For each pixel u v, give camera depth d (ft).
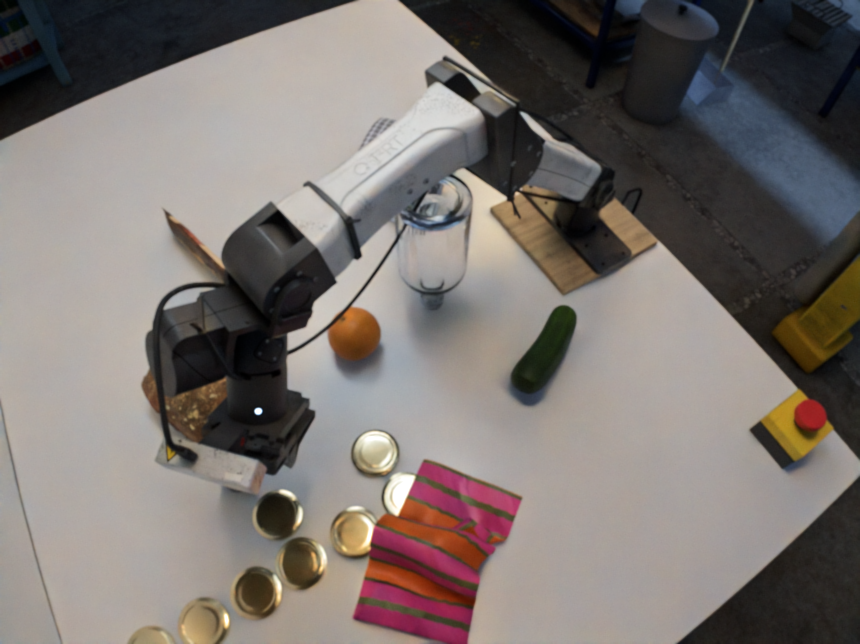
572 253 2.771
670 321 2.630
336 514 2.178
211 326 1.416
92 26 8.752
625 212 2.914
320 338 2.570
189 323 1.285
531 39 8.304
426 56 3.658
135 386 2.439
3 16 7.349
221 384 2.154
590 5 7.404
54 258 2.804
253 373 1.606
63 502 2.167
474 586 1.908
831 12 8.492
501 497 2.181
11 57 7.217
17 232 2.902
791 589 4.425
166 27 8.595
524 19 8.602
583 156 2.275
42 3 7.701
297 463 2.278
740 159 7.050
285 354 1.664
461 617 1.961
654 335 2.591
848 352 5.603
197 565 2.065
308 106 3.390
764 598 4.398
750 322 5.778
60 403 2.390
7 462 2.199
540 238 2.816
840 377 5.452
